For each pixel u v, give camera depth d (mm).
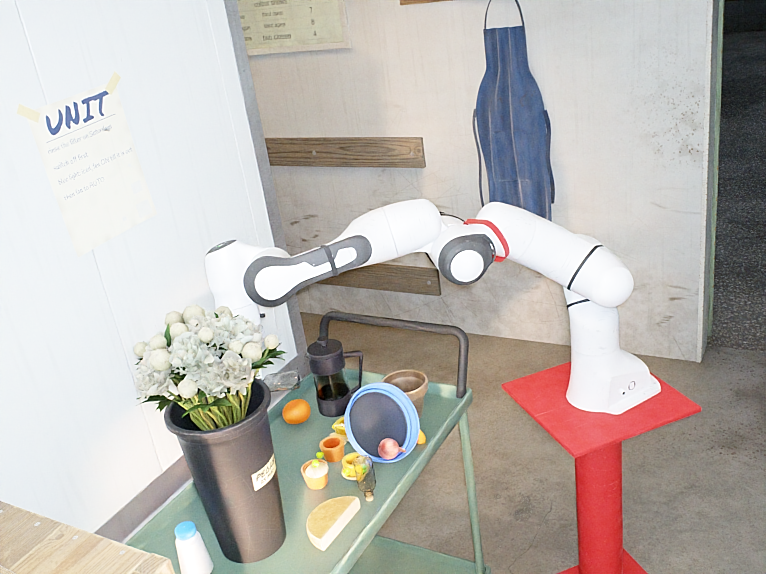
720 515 2554
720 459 2801
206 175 1789
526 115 3212
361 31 3479
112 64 1529
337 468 1769
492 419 3219
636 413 1813
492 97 3269
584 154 3238
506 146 3337
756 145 5988
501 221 1633
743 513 2547
